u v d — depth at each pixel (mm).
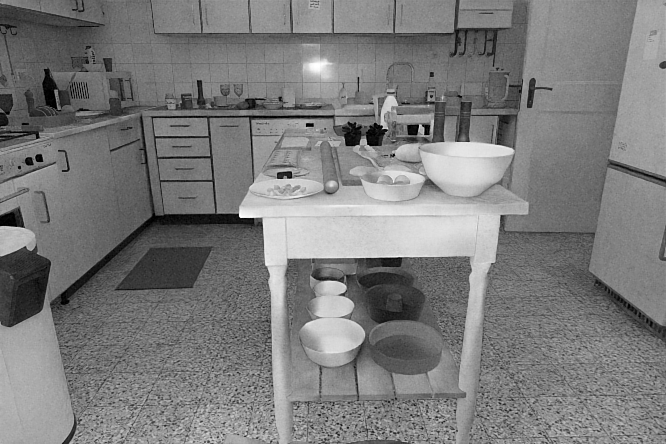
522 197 3412
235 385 1815
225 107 3384
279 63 3828
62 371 1530
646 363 1945
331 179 1249
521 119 3242
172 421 1631
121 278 2744
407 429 1592
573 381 1835
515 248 3189
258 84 3875
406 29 3462
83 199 2537
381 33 3465
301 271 2247
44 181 2164
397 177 1268
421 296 1851
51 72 3287
